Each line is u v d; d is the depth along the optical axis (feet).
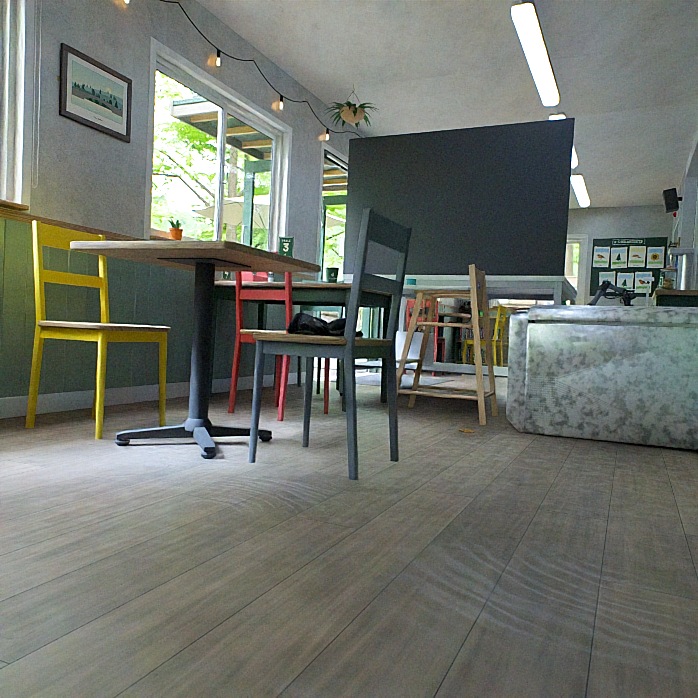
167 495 5.486
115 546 4.215
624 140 19.706
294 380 16.918
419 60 14.626
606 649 3.160
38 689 2.597
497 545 4.610
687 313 9.267
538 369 10.050
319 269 8.371
